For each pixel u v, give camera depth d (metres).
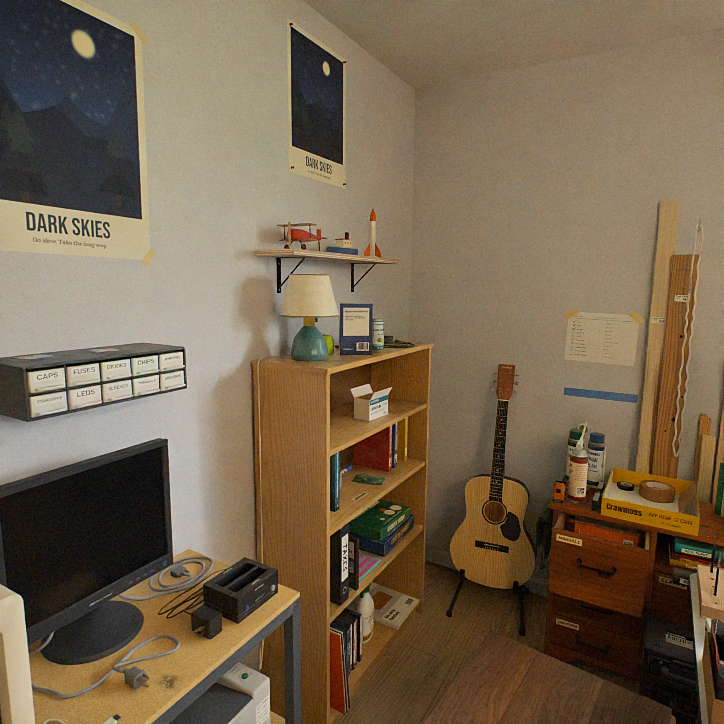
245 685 1.183
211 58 1.403
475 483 2.365
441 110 2.437
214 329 1.495
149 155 1.263
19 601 0.615
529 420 2.407
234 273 1.546
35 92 1.026
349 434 1.716
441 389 2.616
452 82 2.394
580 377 2.268
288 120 1.699
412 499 2.274
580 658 1.998
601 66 2.080
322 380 1.494
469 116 2.374
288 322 1.791
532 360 2.365
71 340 1.133
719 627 1.116
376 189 2.247
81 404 0.991
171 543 1.221
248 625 1.128
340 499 1.816
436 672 1.975
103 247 1.179
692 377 2.053
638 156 2.053
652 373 2.085
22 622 0.620
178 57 1.311
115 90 1.171
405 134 2.442
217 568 1.352
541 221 2.270
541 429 2.383
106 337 1.205
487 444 2.527
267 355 1.709
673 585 1.796
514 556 2.273
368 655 1.959
